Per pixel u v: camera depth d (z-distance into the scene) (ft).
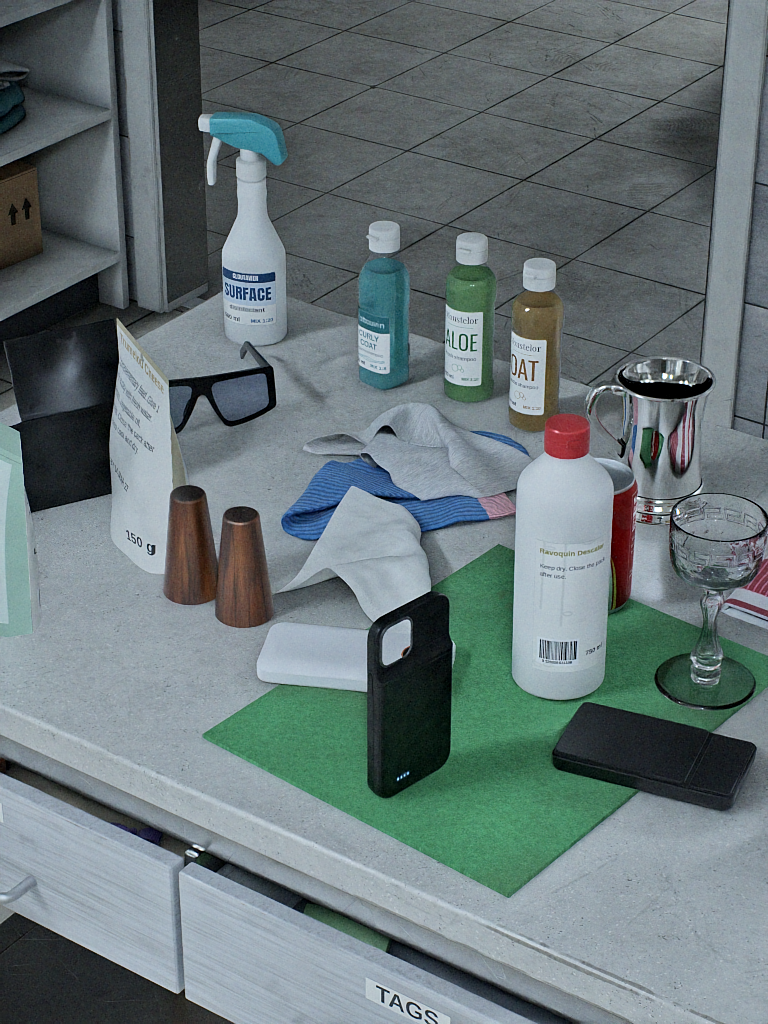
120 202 13.831
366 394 7.369
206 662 6.009
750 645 6.084
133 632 6.136
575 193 15.836
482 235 7.118
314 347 7.673
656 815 5.439
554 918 5.111
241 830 5.472
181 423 7.119
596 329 13.913
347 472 6.786
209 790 5.523
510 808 5.442
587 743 5.566
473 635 6.102
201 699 5.860
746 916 5.118
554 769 5.578
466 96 17.564
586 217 15.459
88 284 14.117
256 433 7.133
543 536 5.599
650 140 16.739
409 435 7.047
